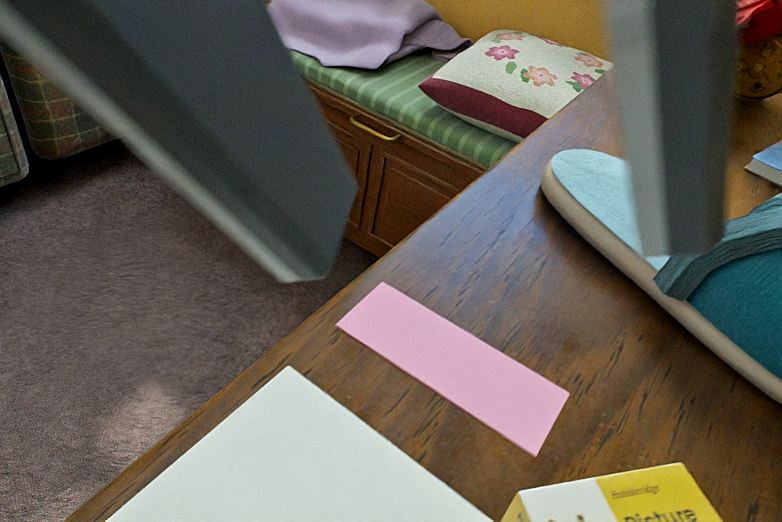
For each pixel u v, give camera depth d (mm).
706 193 61
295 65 86
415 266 339
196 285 1332
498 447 259
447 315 313
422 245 354
